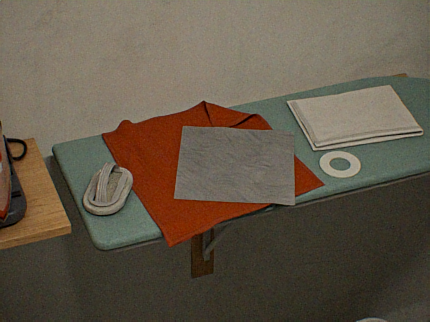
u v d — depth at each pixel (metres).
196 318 3.113
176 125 2.741
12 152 2.641
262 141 2.695
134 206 2.496
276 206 2.527
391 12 2.930
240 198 2.523
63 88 2.670
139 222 2.453
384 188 3.171
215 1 2.724
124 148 2.662
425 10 2.968
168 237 2.437
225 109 2.762
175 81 2.775
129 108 2.759
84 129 2.736
